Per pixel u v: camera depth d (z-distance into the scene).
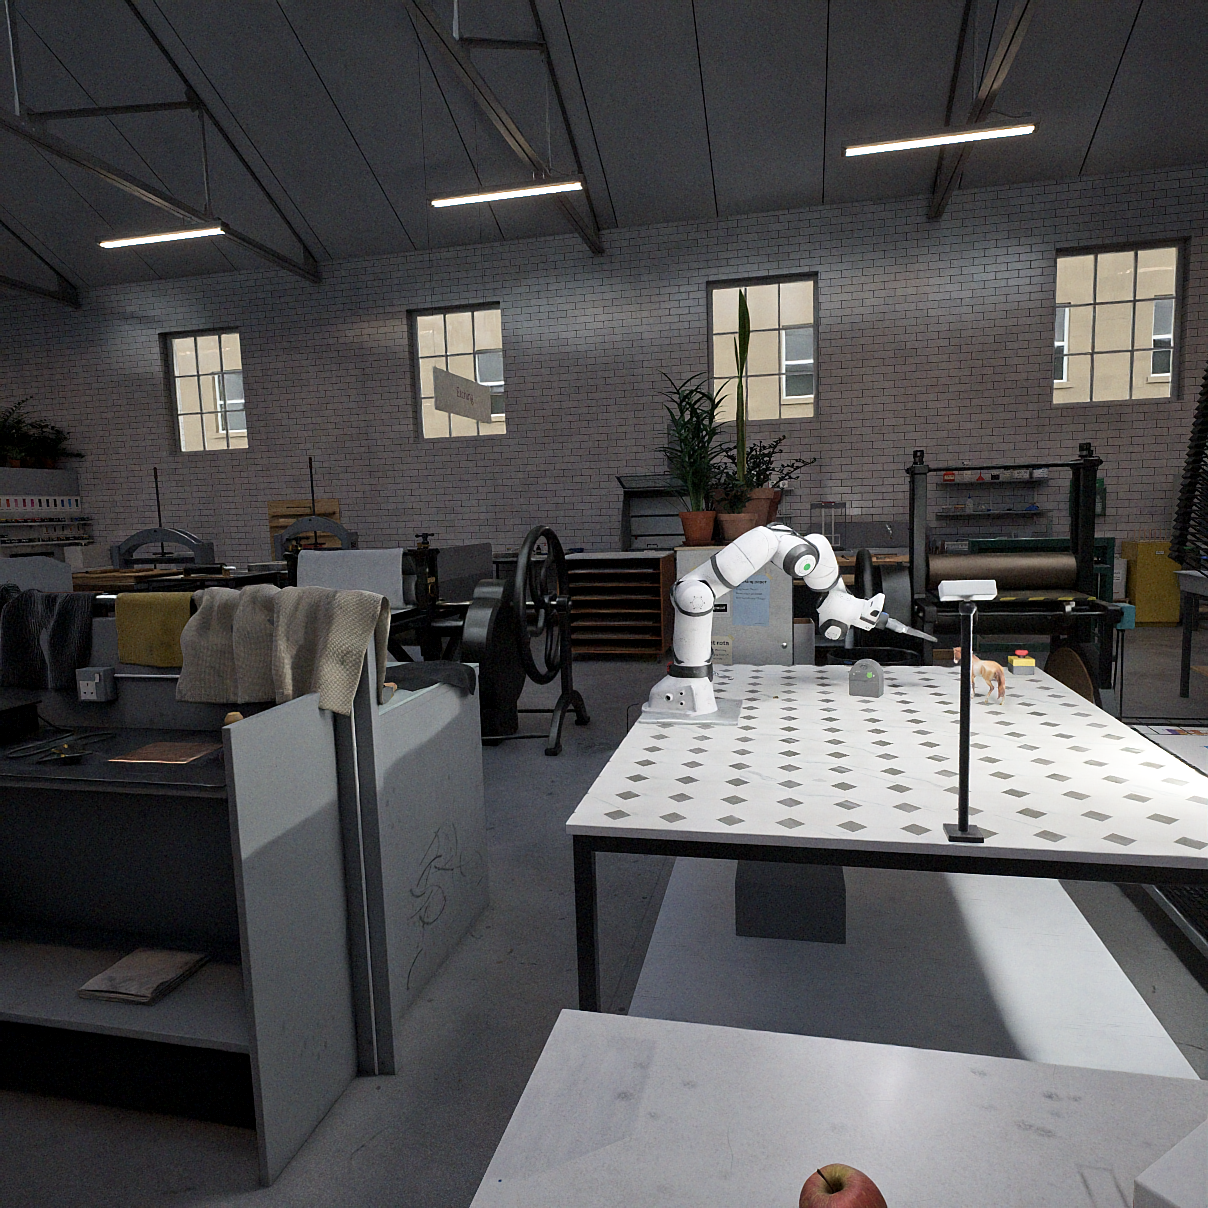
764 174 9.111
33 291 11.129
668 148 8.903
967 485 9.436
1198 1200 0.565
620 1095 0.755
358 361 10.948
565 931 2.828
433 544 11.013
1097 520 9.176
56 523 11.618
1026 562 4.668
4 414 11.796
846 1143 0.690
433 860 2.582
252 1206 1.735
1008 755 1.958
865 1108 0.729
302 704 1.907
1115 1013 1.919
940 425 9.426
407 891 2.411
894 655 4.516
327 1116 1.989
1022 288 9.073
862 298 9.454
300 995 1.894
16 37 6.730
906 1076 0.768
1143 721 5.190
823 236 9.471
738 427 5.108
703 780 1.849
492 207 9.838
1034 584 4.684
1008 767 1.871
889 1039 1.852
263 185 9.806
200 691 2.049
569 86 8.332
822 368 9.642
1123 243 8.870
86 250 11.058
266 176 9.679
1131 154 8.534
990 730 2.173
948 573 4.754
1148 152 8.498
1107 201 8.794
